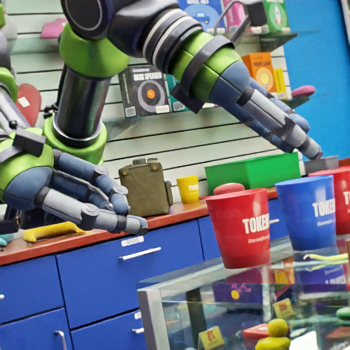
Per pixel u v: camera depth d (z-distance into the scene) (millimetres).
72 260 2402
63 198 758
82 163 805
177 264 2676
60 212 756
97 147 891
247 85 708
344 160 4177
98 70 785
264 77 3431
